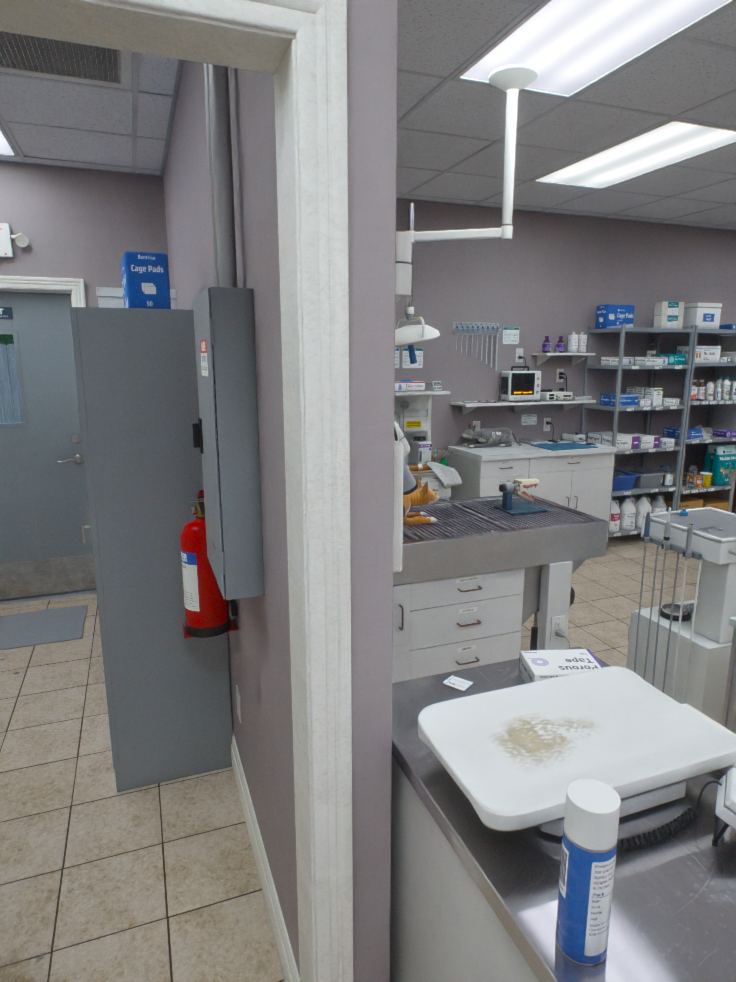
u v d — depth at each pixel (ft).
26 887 6.490
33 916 6.155
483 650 8.923
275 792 5.527
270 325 4.308
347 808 3.689
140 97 9.187
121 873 6.665
